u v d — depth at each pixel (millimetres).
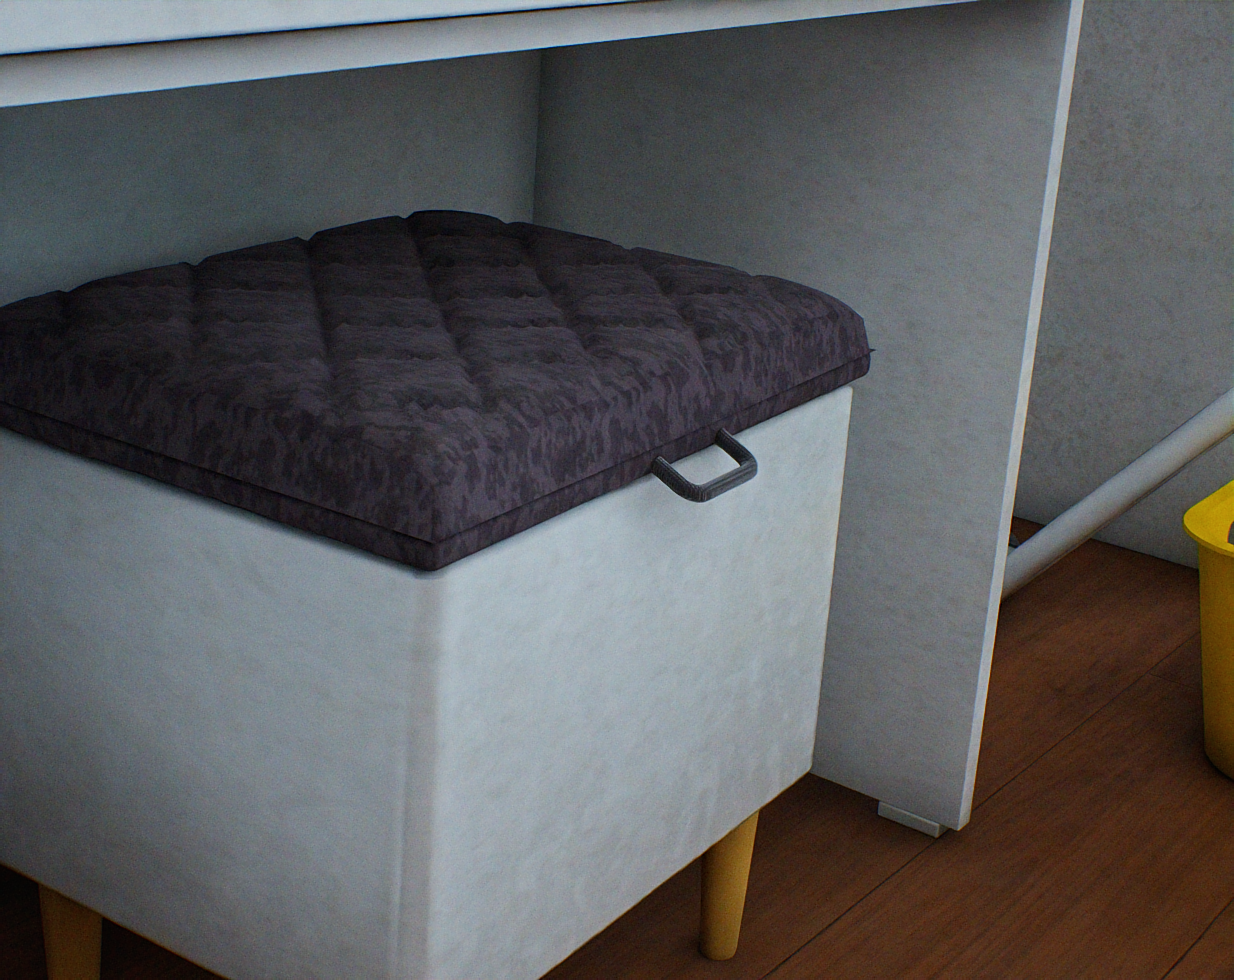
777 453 1070
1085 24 1881
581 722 960
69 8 591
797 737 1183
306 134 1289
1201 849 1418
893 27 1281
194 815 953
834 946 1270
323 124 1299
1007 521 1327
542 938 979
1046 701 1635
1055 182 1251
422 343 943
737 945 1264
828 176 1337
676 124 1403
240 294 1007
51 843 1026
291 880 924
